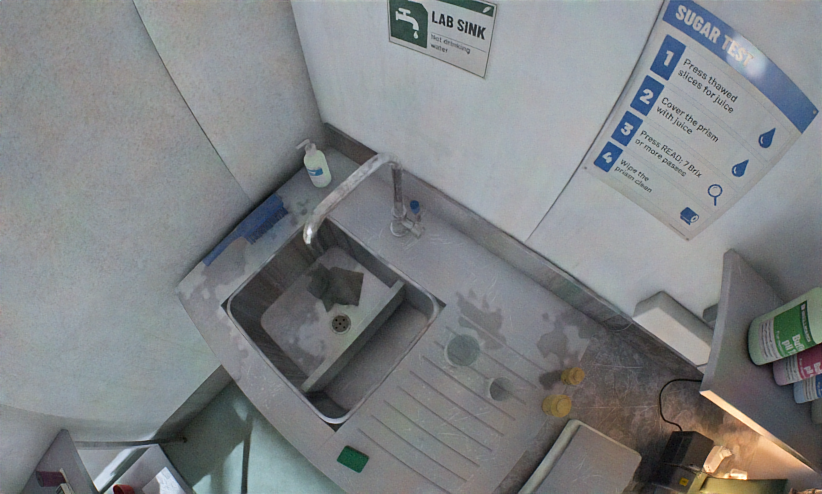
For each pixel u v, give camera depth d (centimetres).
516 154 50.6
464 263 74.8
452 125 56.8
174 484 72.9
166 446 100.9
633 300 50.6
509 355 61.0
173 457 97.7
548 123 41.7
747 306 21.3
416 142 68.6
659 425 43.2
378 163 50.6
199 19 45.9
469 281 72.0
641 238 40.9
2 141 20.7
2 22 12.5
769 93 13.9
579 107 36.1
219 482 94.2
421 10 41.8
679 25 19.1
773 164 16.7
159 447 83.4
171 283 72.9
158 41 41.4
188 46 47.4
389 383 59.0
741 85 16.6
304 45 70.2
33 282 32.7
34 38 19.7
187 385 99.3
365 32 53.8
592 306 60.1
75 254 42.5
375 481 45.7
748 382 15.4
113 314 56.8
